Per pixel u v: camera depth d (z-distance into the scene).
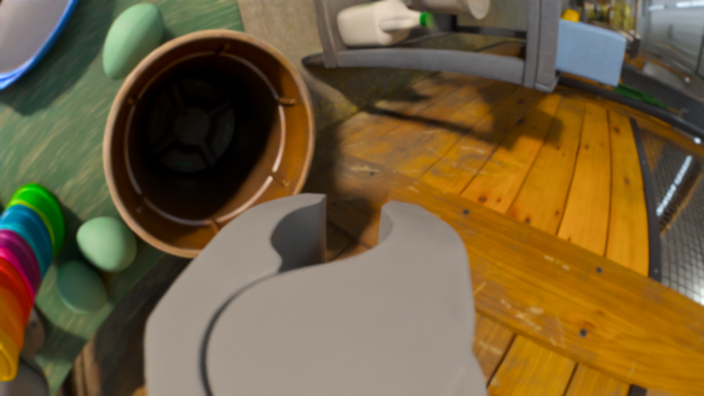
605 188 0.593
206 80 0.208
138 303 0.452
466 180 0.686
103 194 0.143
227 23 0.196
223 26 0.195
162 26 0.121
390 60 0.567
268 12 0.603
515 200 0.608
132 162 0.114
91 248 0.113
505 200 0.612
